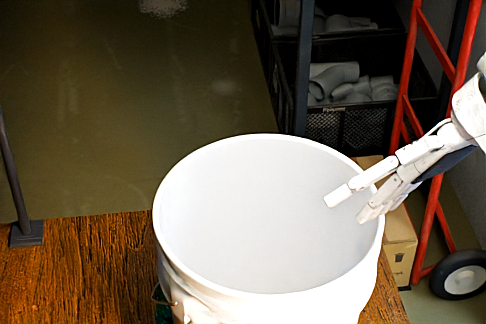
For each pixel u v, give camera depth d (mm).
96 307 1378
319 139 2640
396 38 2872
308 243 1254
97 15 3445
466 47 1773
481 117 783
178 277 991
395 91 2718
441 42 2641
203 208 1186
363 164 2417
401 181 870
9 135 2834
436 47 1963
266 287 1347
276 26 3176
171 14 3453
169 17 3433
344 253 1195
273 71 2850
